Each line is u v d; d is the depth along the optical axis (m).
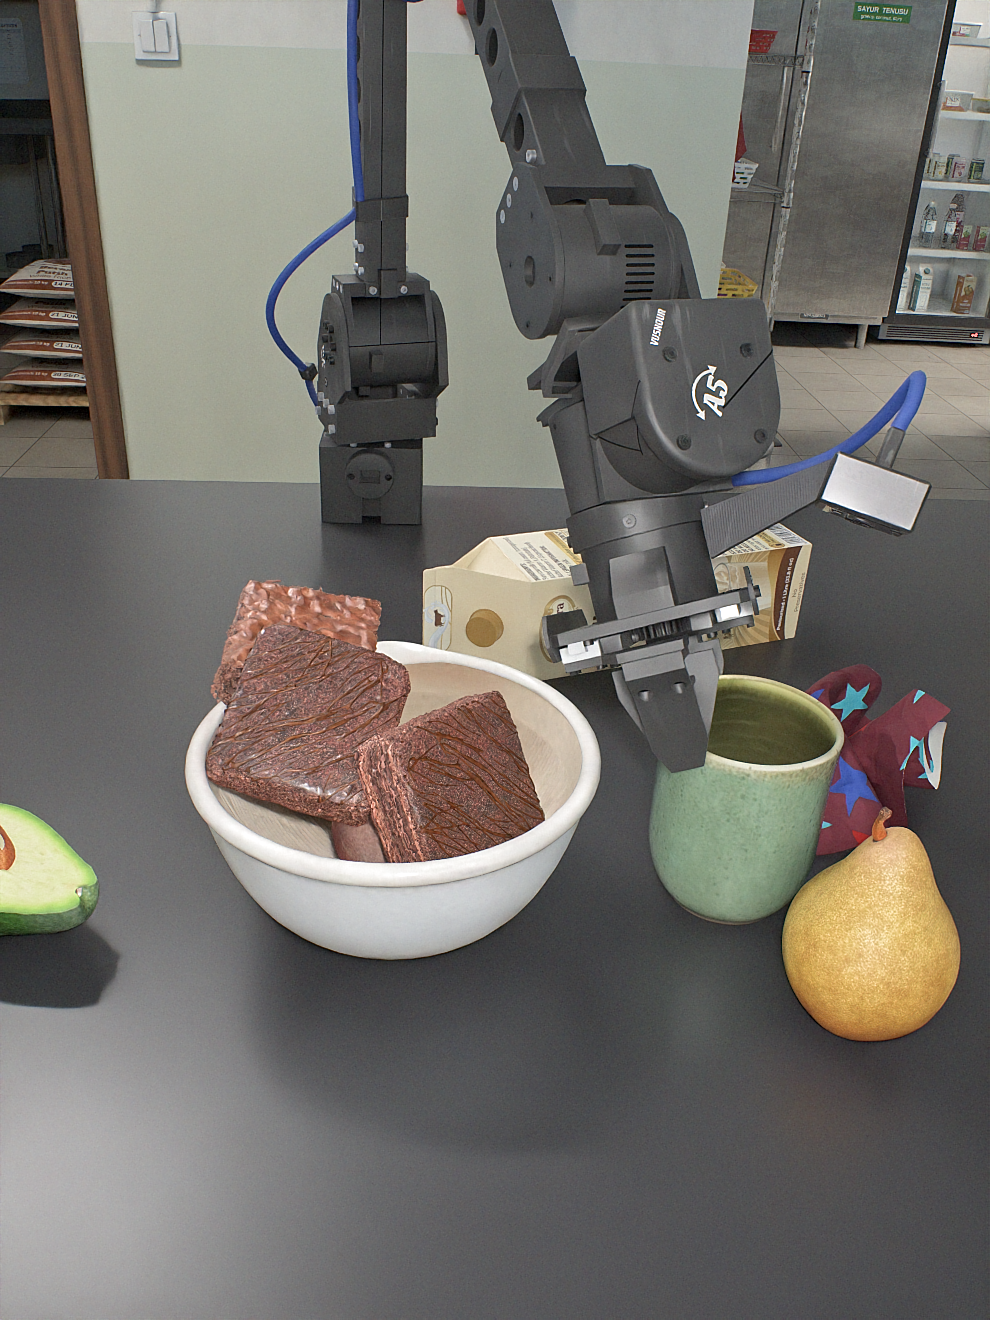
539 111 0.508
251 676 0.461
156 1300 0.350
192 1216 0.376
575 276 0.474
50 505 0.933
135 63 2.134
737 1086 0.436
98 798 0.581
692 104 2.221
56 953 0.482
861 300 5.309
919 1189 0.397
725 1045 0.454
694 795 0.480
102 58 2.126
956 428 4.378
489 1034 0.454
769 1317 0.353
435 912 0.428
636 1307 0.355
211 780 0.464
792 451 4.015
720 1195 0.393
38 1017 0.450
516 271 0.509
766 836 0.477
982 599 0.847
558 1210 0.385
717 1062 0.446
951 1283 0.365
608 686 0.707
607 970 0.489
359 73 0.763
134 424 2.492
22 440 3.776
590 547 0.490
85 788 0.588
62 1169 0.389
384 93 0.766
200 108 2.180
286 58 2.144
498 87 0.530
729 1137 0.414
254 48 2.132
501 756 0.470
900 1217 0.387
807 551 0.743
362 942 0.442
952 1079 0.442
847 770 0.569
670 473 0.434
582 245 0.473
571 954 0.496
